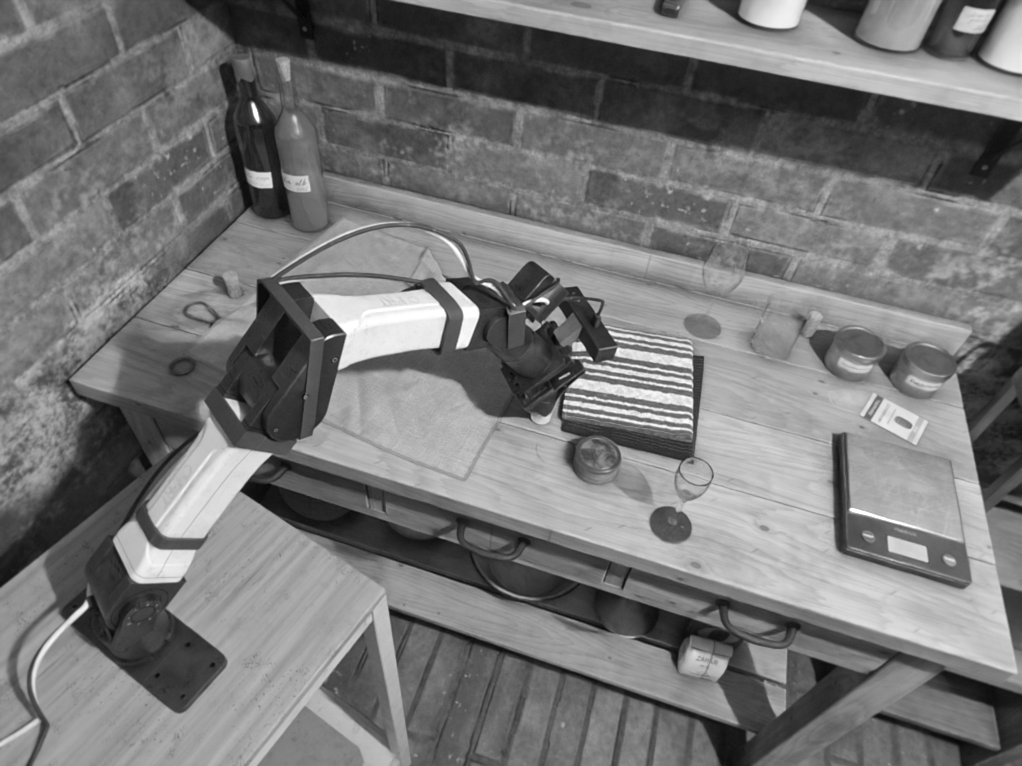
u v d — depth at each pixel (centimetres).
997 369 121.8
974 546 93.8
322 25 114.7
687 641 142.7
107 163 101.9
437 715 154.2
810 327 119.0
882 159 102.5
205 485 64.5
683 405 105.8
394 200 133.4
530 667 162.9
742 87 101.6
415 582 156.3
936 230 107.7
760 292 122.9
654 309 123.1
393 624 167.7
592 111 111.1
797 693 163.0
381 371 108.1
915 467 99.2
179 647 75.5
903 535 91.7
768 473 99.8
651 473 98.4
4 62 82.7
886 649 93.2
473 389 106.8
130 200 108.1
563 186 122.4
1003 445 133.4
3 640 75.7
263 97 128.5
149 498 74.7
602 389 107.1
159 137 110.6
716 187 113.7
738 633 94.2
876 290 118.0
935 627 85.3
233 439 62.4
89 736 69.9
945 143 98.6
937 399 112.5
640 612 150.7
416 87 117.6
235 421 62.8
